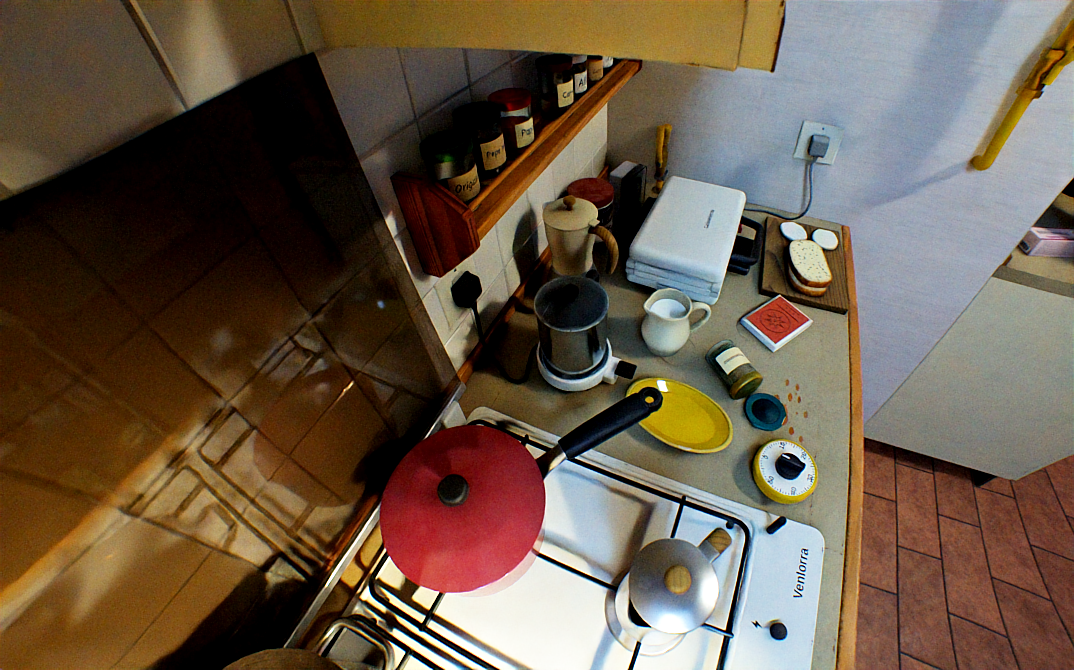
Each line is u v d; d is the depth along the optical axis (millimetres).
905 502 1231
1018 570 1044
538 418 613
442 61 438
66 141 179
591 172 979
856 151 787
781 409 588
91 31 176
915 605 1018
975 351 931
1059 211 908
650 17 208
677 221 775
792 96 778
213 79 240
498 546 371
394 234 445
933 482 1264
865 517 1217
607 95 702
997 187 691
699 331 710
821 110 770
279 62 278
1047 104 576
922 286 898
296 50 287
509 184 504
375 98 371
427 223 441
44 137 172
